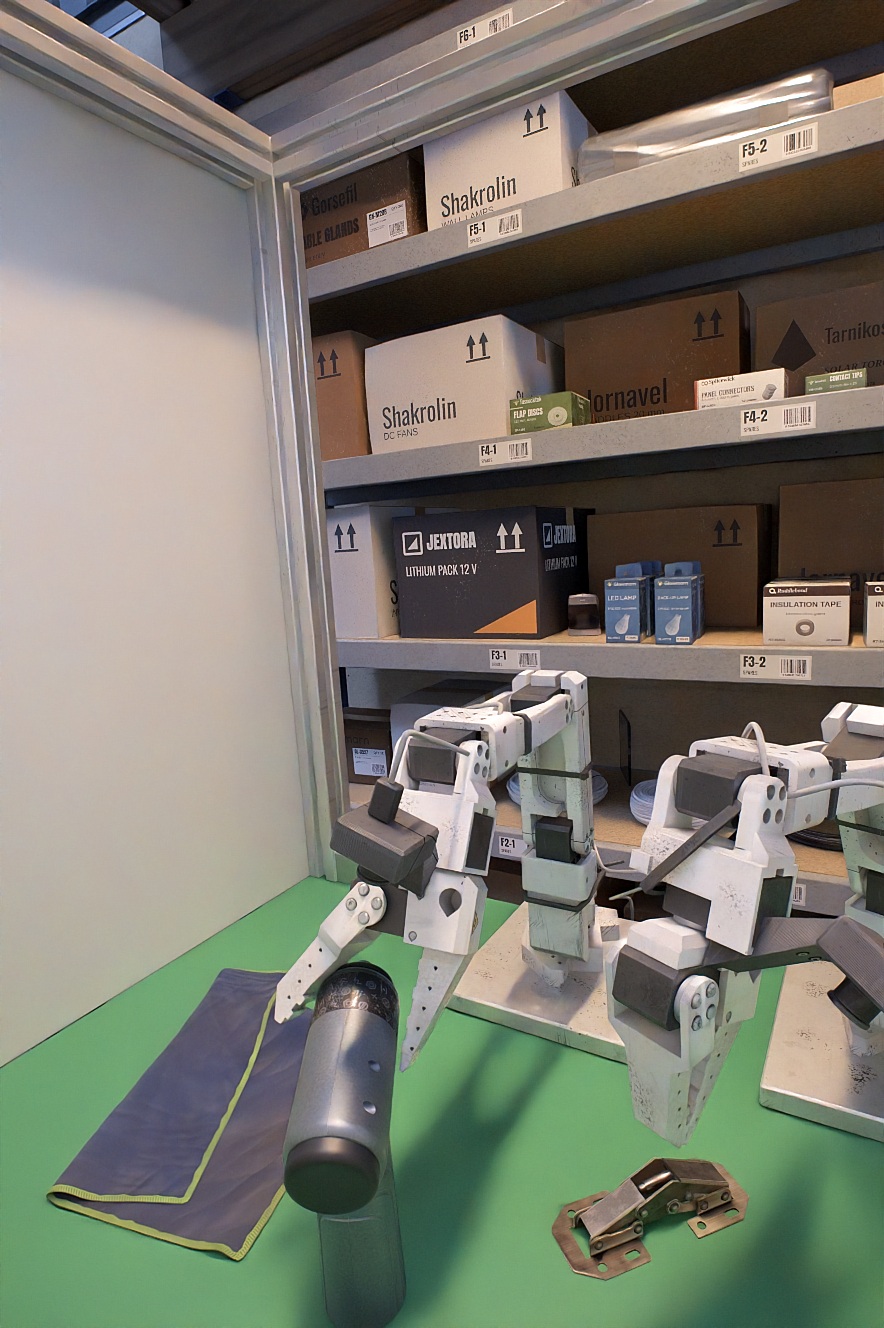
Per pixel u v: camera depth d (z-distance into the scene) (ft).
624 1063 1.688
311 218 5.358
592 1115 1.539
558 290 5.584
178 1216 1.347
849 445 4.898
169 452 2.174
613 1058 1.694
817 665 3.835
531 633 4.816
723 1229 1.262
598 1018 1.771
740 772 0.993
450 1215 1.325
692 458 5.411
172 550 2.195
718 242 4.800
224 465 2.359
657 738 6.342
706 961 0.980
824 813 1.065
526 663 4.674
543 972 1.940
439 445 4.720
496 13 4.069
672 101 4.977
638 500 6.077
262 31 6.716
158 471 2.143
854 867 1.503
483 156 4.518
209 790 2.347
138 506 2.088
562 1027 1.753
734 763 1.044
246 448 2.438
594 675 4.462
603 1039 1.701
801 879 4.058
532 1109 1.567
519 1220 1.306
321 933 1.244
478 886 1.230
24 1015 1.840
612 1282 1.183
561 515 5.076
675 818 1.087
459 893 1.280
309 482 2.558
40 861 1.869
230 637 2.405
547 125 4.284
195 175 2.216
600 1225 1.244
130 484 2.063
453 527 4.956
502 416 4.677
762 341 4.497
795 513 4.556
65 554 1.903
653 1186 1.279
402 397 5.023
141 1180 1.428
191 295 2.221
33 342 1.809
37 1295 1.209
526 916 2.278
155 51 7.795
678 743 6.258
